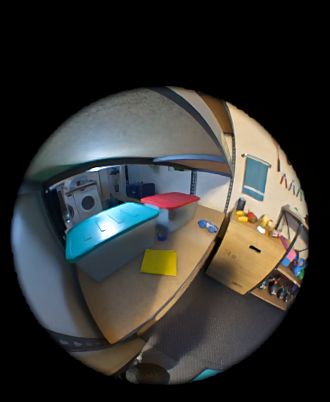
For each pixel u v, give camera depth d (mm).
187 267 336
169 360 213
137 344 246
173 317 524
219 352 181
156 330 439
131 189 1201
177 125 83
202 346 281
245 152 348
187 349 285
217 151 175
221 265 652
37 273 61
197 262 353
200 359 179
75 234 243
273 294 285
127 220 304
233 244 516
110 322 165
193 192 949
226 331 328
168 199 512
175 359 220
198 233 515
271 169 229
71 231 261
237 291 592
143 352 271
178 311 562
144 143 179
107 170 1952
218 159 226
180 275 310
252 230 380
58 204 459
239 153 402
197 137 120
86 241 214
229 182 648
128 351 141
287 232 291
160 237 450
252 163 338
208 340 313
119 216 335
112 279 289
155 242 457
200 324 446
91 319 171
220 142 76
